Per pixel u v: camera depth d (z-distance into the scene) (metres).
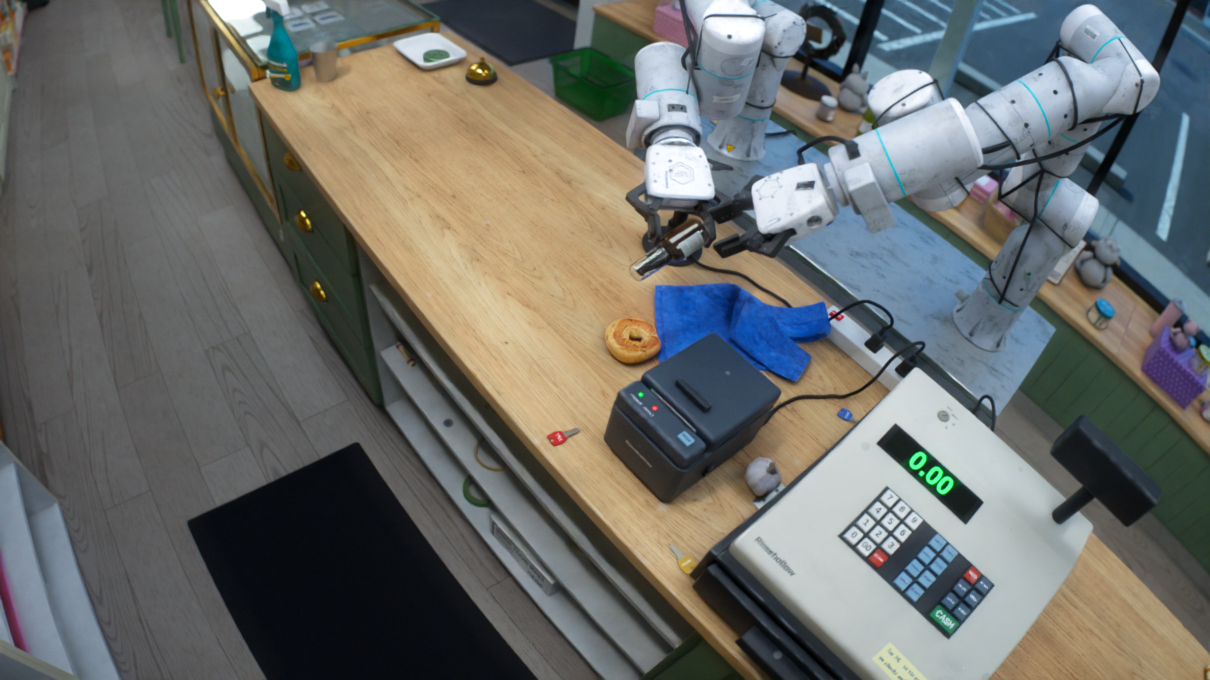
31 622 1.027
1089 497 0.622
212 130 3.107
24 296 2.168
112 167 2.831
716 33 0.955
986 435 0.778
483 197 1.388
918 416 0.798
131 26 4.122
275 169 1.849
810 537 0.729
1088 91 0.727
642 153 1.750
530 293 1.200
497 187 1.417
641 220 1.380
